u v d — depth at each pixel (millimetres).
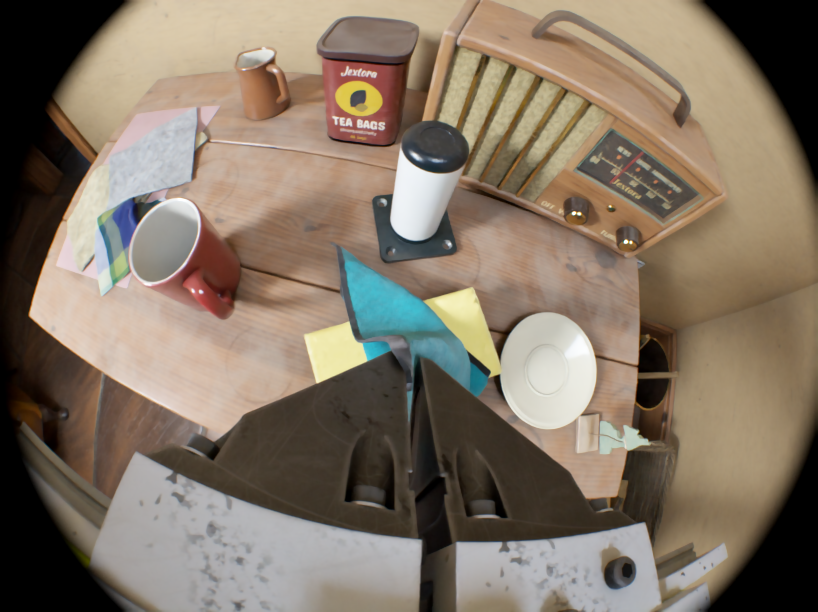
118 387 825
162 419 838
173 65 345
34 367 708
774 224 331
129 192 270
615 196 270
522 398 283
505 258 331
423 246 314
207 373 258
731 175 316
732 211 383
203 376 256
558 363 303
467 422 68
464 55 188
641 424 1067
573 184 281
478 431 66
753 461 470
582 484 279
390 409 65
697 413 796
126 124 314
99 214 264
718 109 231
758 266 467
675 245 567
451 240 321
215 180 308
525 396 286
